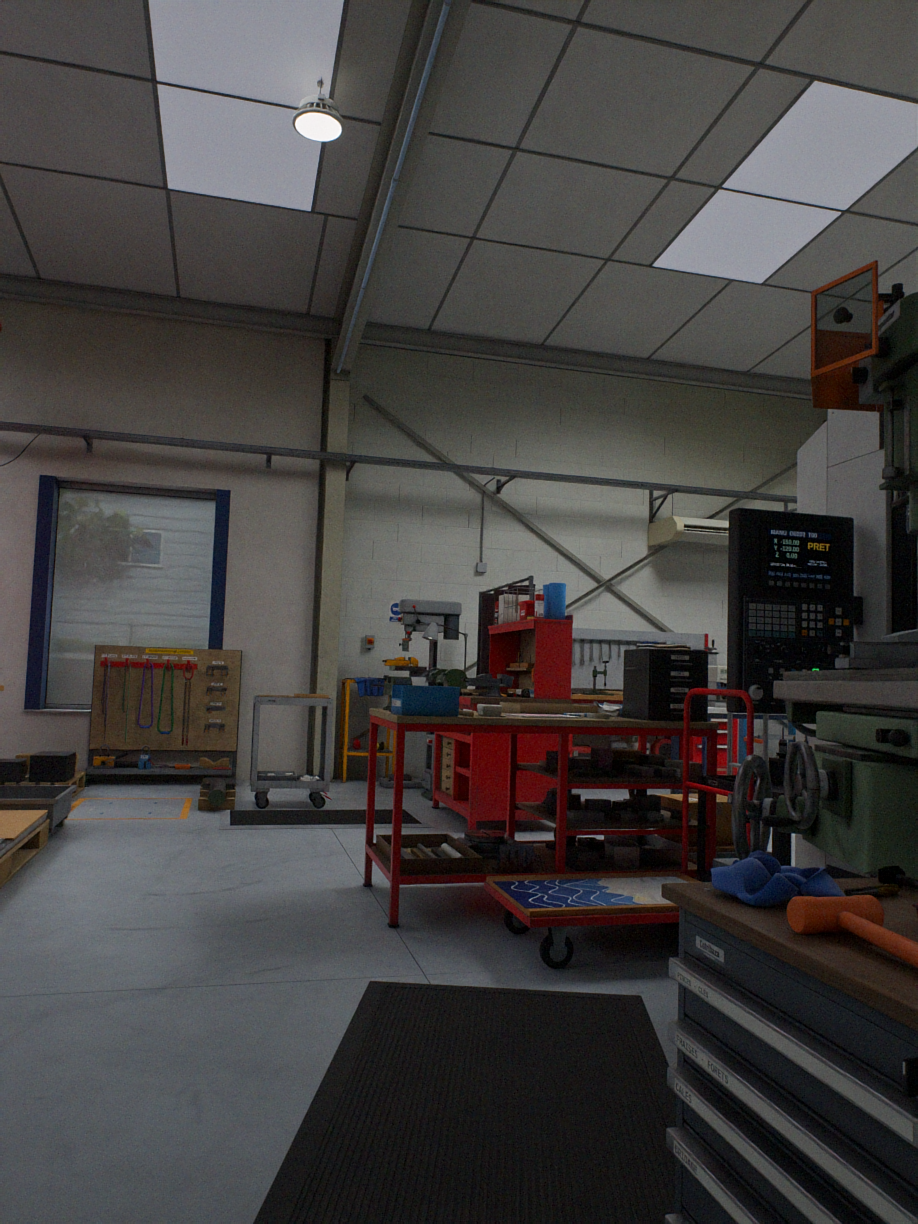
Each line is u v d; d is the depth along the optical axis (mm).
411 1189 1759
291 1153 1889
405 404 9255
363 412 9138
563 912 3138
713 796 4018
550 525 9580
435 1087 2207
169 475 8379
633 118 5914
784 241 7321
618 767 4286
